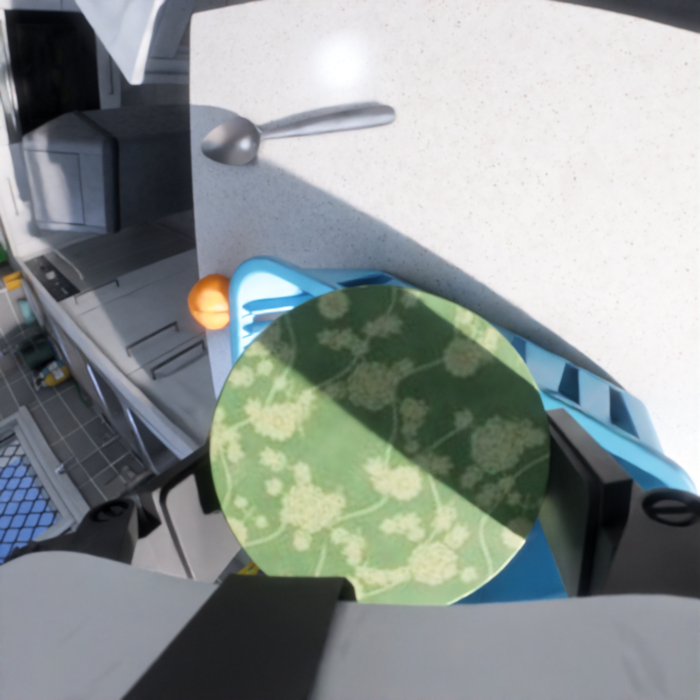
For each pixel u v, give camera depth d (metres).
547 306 0.215
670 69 0.118
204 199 0.355
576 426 0.069
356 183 0.252
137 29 0.306
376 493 0.074
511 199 0.198
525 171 0.186
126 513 0.064
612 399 0.210
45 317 1.399
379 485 0.074
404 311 0.078
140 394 0.883
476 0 0.150
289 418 0.078
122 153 0.947
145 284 1.367
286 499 0.076
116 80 1.449
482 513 0.071
